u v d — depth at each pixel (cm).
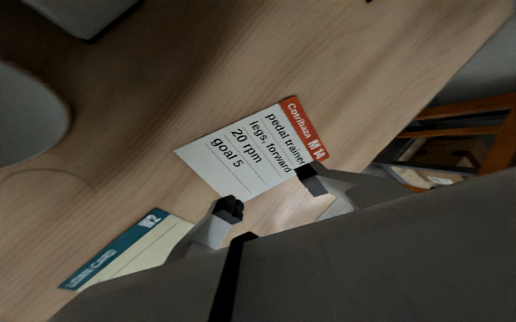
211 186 14.6
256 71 13.3
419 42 17.1
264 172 15.8
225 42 12.2
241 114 13.9
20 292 12.8
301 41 13.7
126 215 13.5
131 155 12.4
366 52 15.7
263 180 16.0
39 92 8.7
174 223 14.7
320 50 14.4
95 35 9.8
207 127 13.4
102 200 12.7
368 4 14.5
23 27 9.2
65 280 13.4
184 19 11.1
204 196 15.0
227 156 14.3
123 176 12.7
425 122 84.2
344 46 14.9
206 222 7.4
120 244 13.9
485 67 63.2
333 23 14.0
